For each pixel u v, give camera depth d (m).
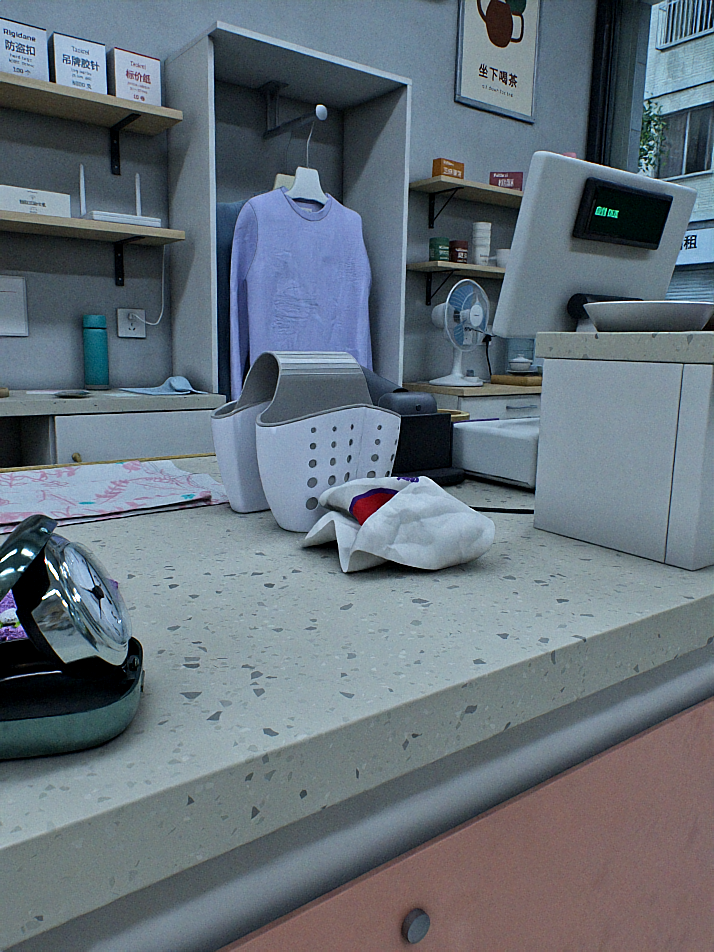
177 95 2.157
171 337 2.346
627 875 0.520
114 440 1.905
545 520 0.631
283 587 0.474
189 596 0.454
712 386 0.506
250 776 0.282
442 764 0.403
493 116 3.022
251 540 0.583
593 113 3.347
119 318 2.231
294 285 2.242
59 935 0.285
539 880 0.456
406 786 0.389
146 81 2.057
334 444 0.609
